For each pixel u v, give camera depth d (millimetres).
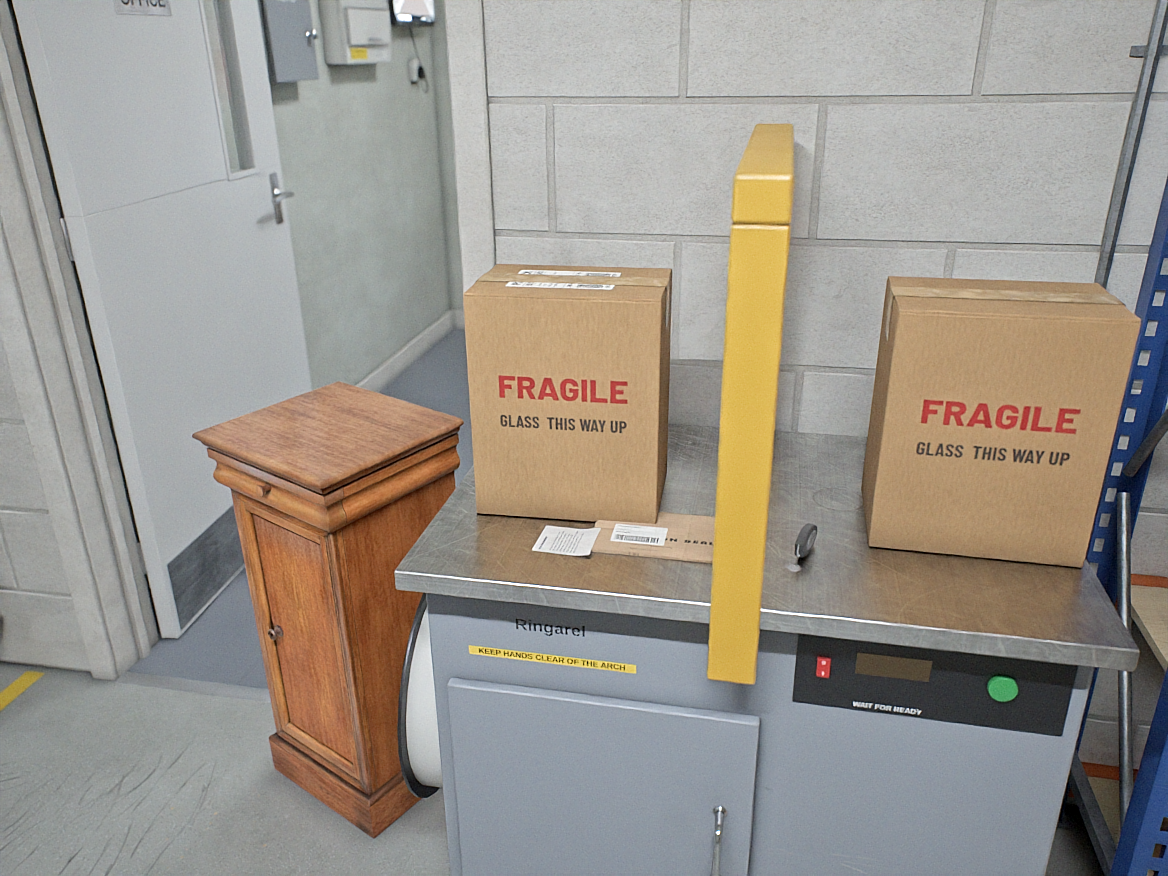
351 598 1643
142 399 2238
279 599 1780
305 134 3396
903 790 1256
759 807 1318
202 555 2532
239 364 2675
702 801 1309
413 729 1454
